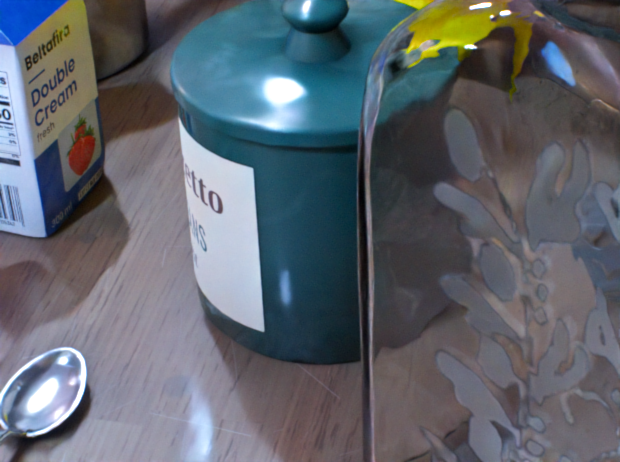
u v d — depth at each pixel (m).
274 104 0.445
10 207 0.559
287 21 0.459
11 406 0.479
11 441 0.469
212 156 0.458
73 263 0.551
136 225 0.570
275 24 0.488
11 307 0.529
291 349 0.491
